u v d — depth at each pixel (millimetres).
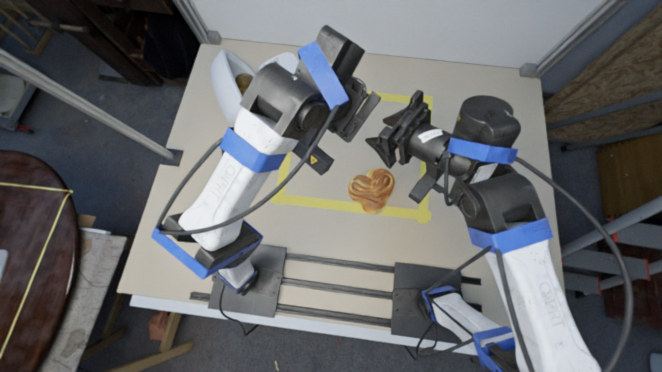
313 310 709
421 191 449
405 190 827
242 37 984
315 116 300
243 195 313
